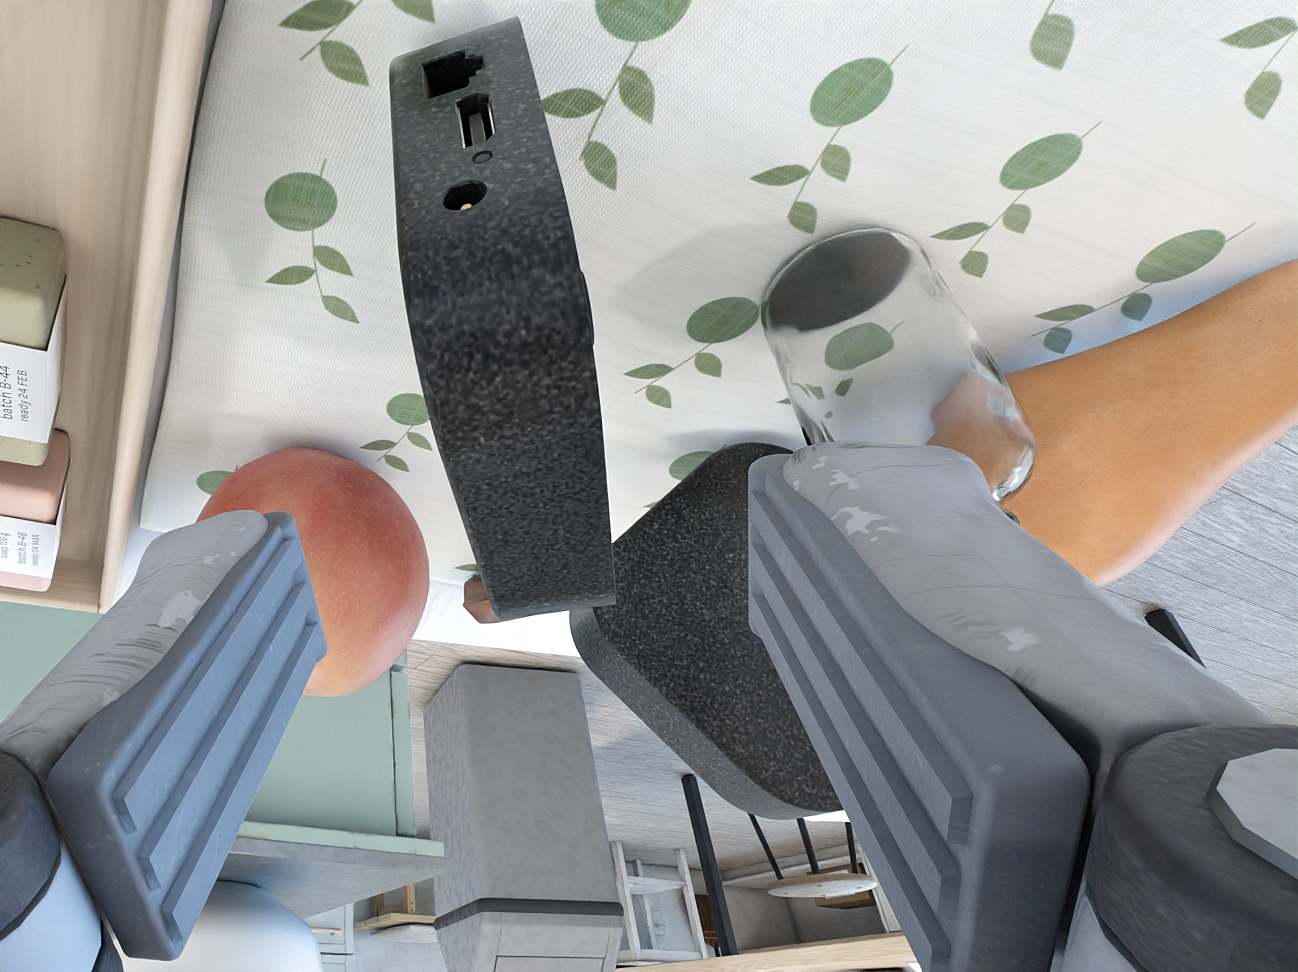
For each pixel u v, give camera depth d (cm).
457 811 205.3
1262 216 20.0
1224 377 20.0
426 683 230.5
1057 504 20.9
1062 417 21.1
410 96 14.0
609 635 23.7
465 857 196.5
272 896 67.1
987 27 16.3
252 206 19.7
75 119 17.4
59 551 32.5
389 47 16.6
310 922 308.0
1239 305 20.3
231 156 18.6
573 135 18.3
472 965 185.1
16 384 20.3
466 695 210.8
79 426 26.0
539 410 11.8
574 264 11.0
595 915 186.8
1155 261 21.1
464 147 12.9
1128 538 20.9
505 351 11.4
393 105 14.1
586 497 13.3
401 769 67.3
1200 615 194.2
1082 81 17.2
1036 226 20.3
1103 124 18.0
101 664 5.3
